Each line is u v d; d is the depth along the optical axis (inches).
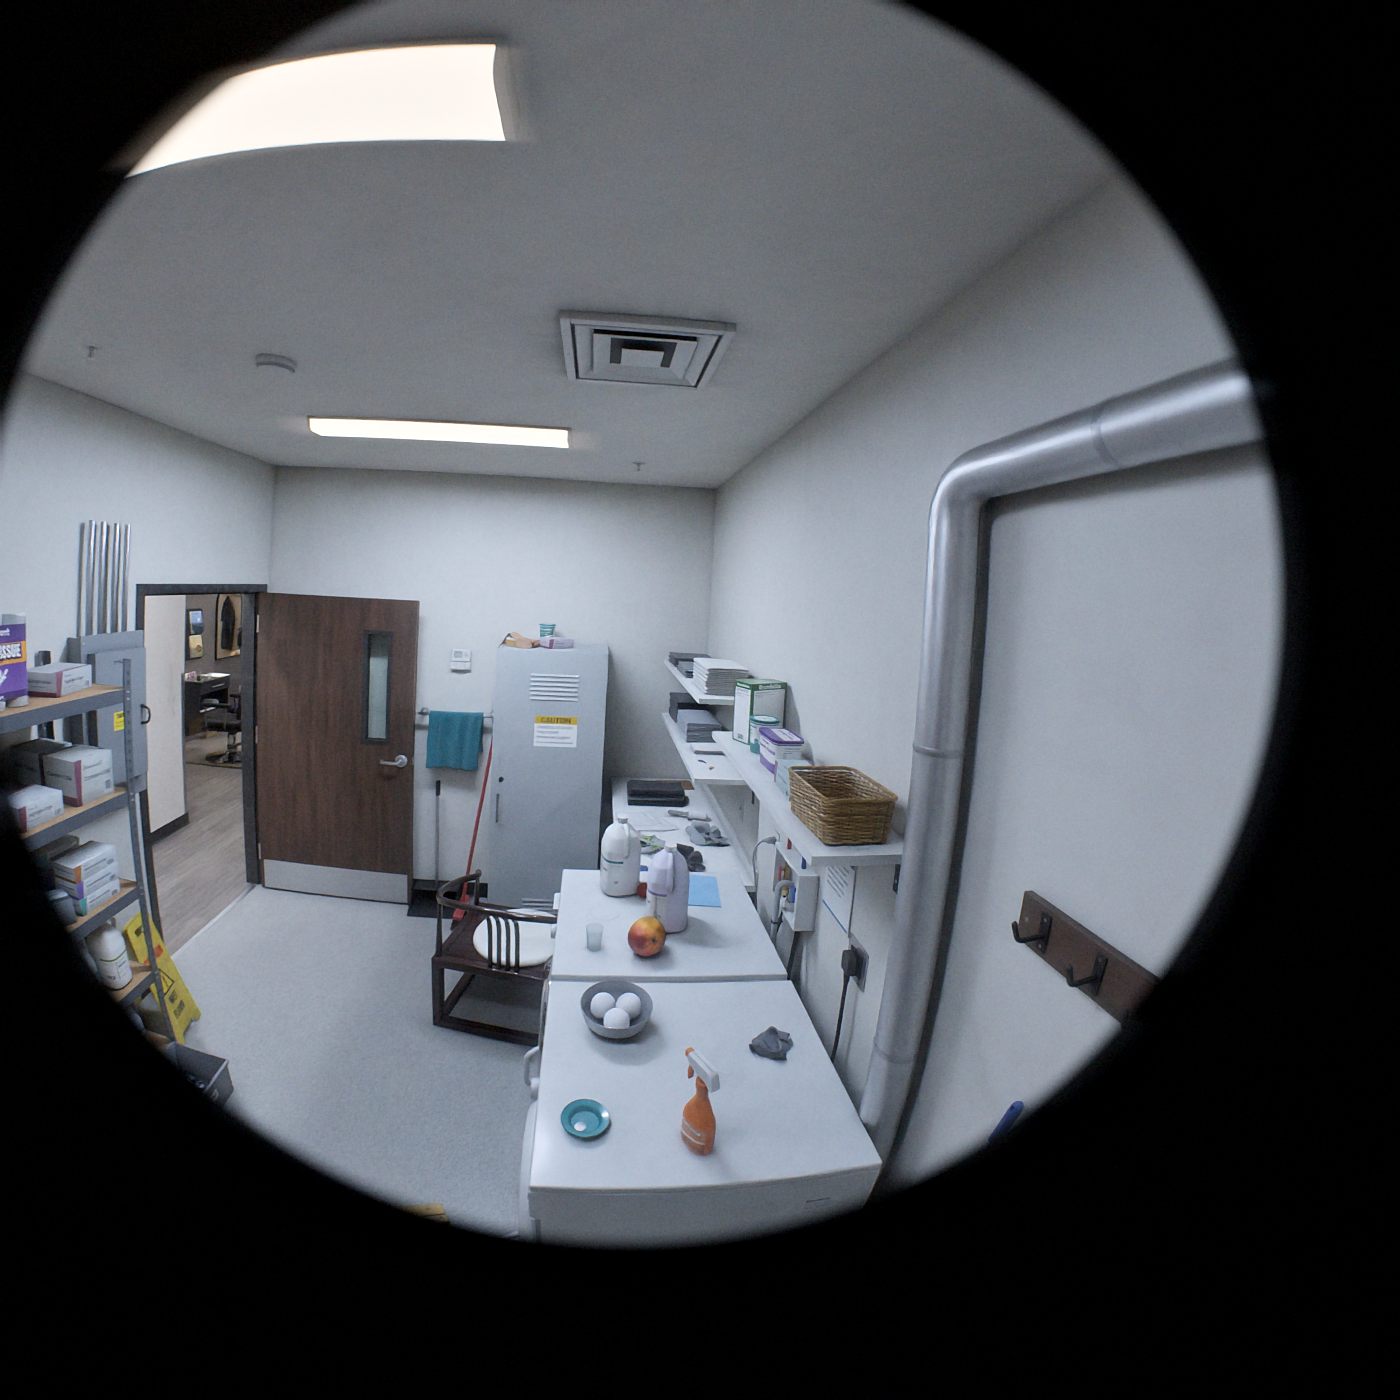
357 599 140.21
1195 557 25.33
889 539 59.07
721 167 34.39
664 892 75.44
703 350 62.56
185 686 257.01
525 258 46.62
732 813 117.21
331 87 24.90
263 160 32.95
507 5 22.56
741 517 122.82
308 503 145.38
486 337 63.18
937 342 50.51
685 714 128.93
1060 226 34.03
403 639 140.63
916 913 42.87
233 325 59.14
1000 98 25.02
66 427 77.33
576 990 62.90
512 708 130.43
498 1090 86.33
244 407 91.40
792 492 90.59
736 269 46.80
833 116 29.03
